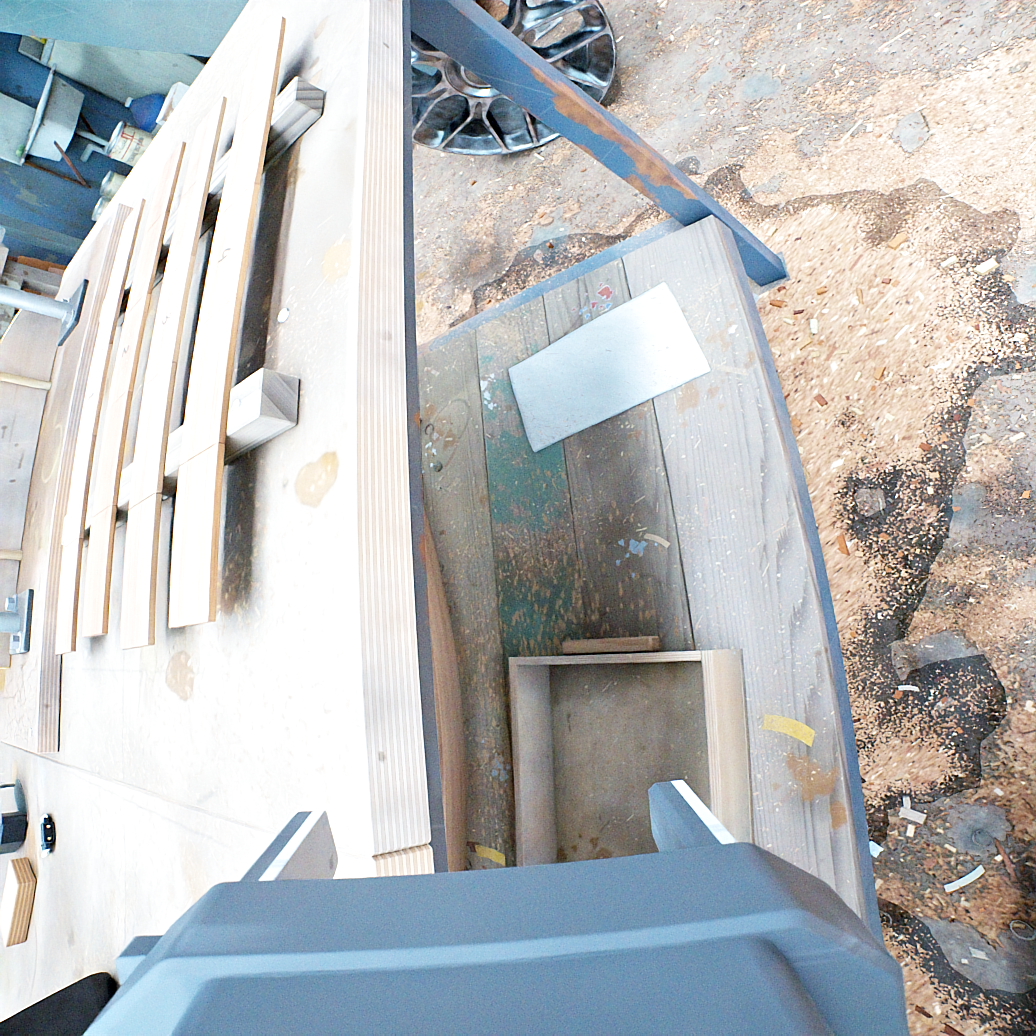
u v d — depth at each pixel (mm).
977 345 806
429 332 1631
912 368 860
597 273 964
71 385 618
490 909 95
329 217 333
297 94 365
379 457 281
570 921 90
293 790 260
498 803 908
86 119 3262
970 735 738
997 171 816
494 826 905
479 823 924
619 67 1356
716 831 133
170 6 1426
